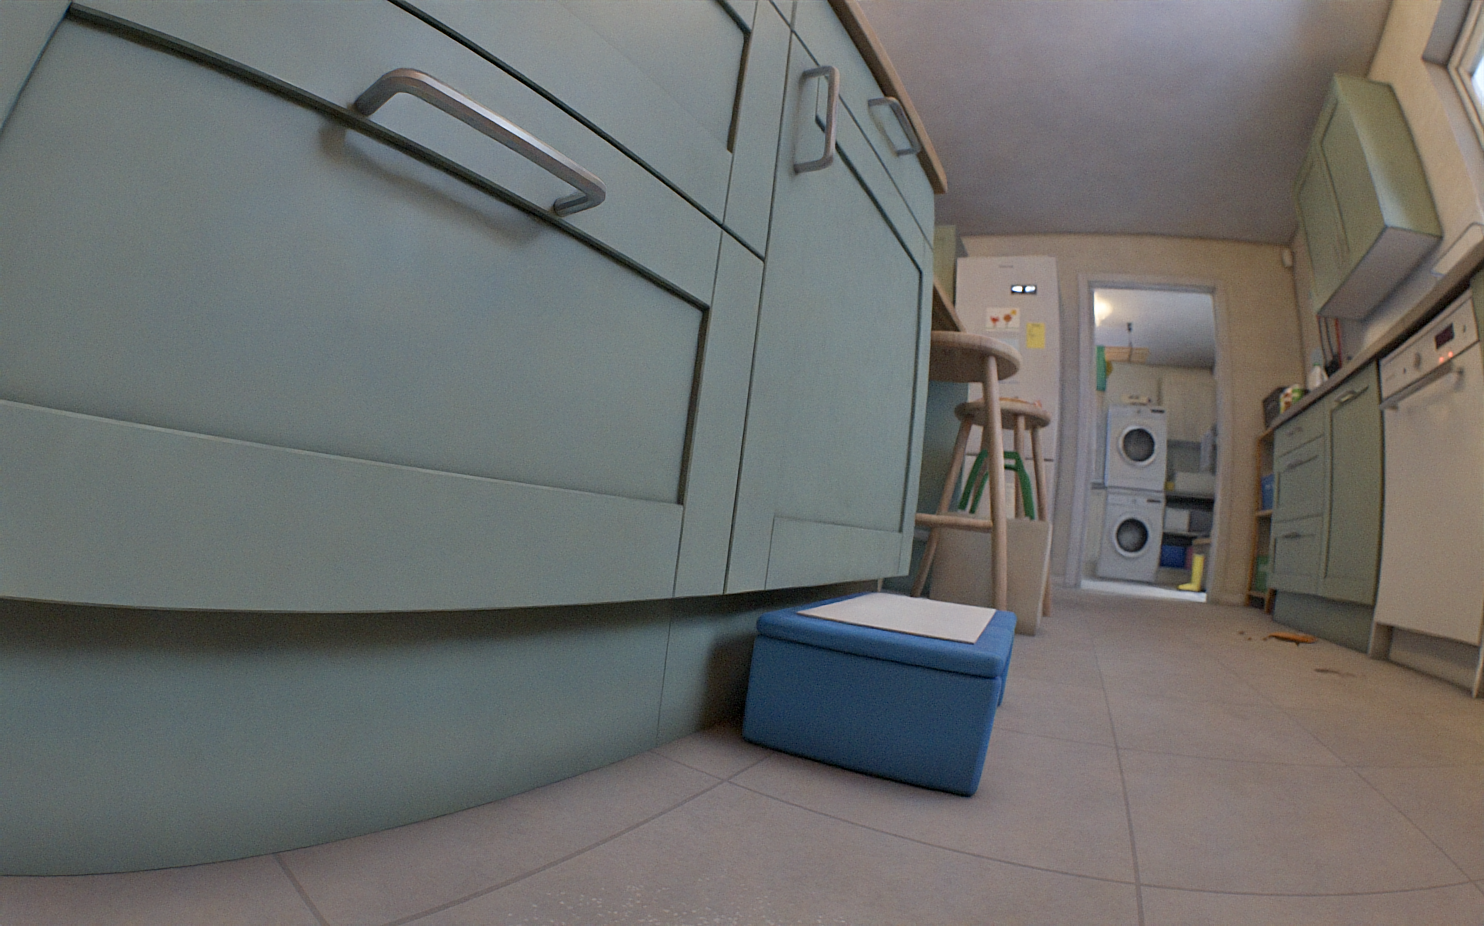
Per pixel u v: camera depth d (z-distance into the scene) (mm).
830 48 601
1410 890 141
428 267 257
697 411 440
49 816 120
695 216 417
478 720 349
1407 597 803
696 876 310
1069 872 308
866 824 395
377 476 241
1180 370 5270
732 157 452
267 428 201
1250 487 2708
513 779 374
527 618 382
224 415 184
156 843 168
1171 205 2739
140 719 174
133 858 154
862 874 324
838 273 657
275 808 230
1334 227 1491
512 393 309
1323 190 1520
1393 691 621
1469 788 207
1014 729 632
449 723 331
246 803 216
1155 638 1396
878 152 743
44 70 81
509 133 233
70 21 81
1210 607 2515
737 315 474
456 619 335
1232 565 2729
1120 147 2419
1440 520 685
